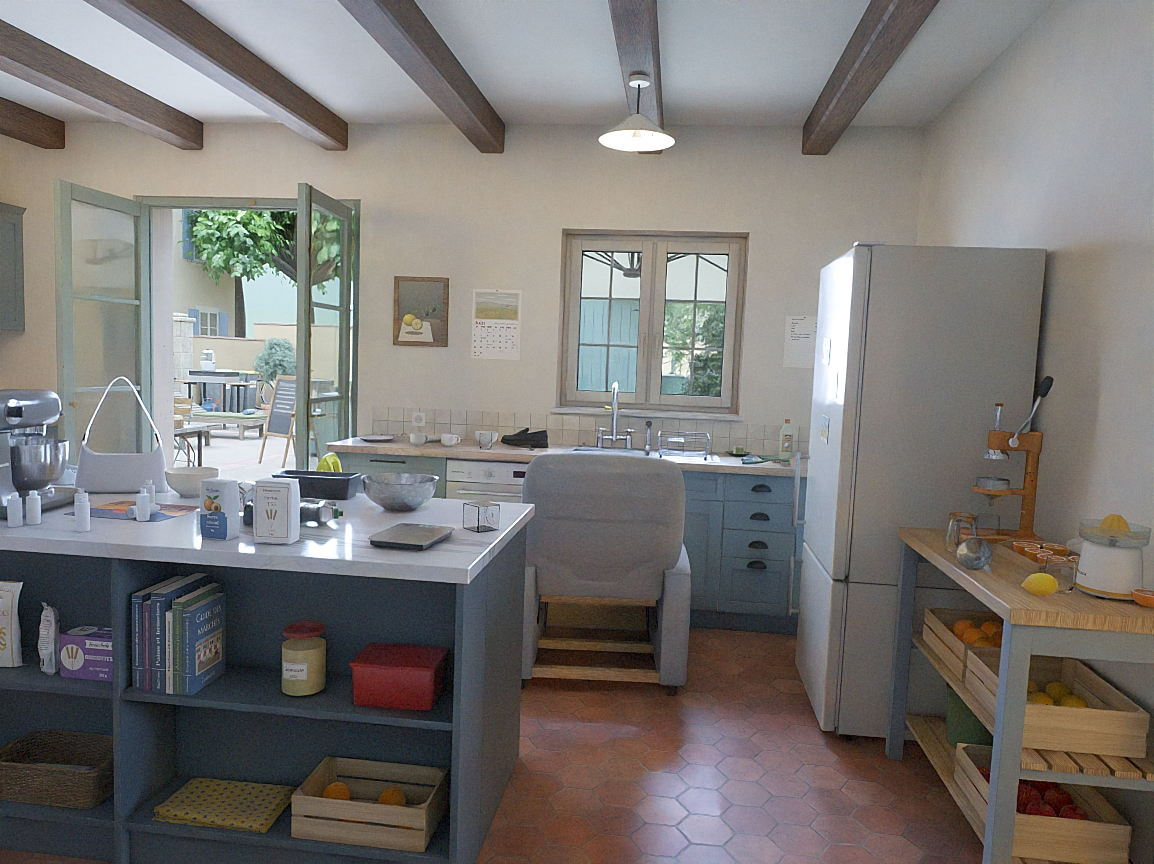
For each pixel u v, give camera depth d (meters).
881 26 2.835
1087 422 2.550
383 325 4.938
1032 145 3.062
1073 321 2.674
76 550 2.046
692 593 4.266
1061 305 2.764
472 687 2.106
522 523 2.594
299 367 4.307
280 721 2.316
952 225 3.930
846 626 3.024
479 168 4.787
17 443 2.516
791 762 2.897
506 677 2.560
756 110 4.309
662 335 4.902
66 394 4.503
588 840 2.376
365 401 4.992
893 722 2.937
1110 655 1.951
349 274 4.914
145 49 3.774
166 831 2.126
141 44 3.713
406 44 3.145
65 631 2.375
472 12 3.226
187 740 2.357
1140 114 2.338
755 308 4.663
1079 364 2.620
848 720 3.052
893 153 4.502
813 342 4.636
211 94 4.408
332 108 4.575
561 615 4.108
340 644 2.274
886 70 3.237
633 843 2.370
